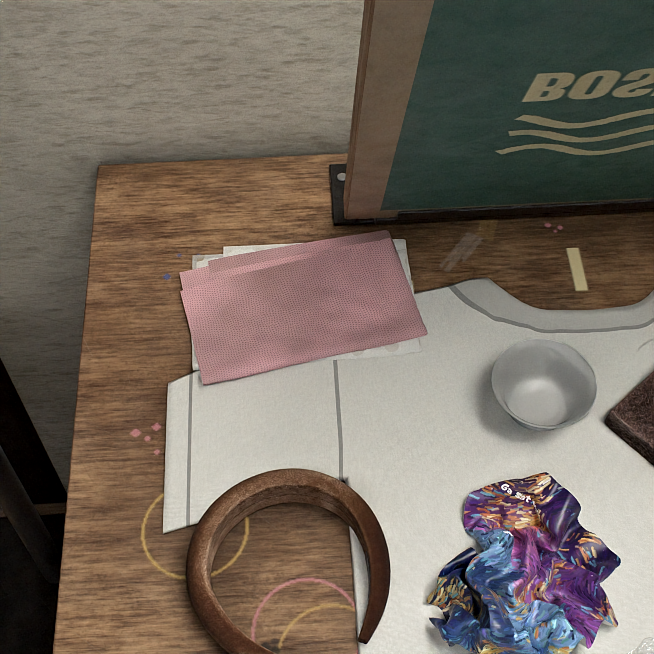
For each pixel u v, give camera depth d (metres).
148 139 1.098
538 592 0.837
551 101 0.719
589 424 0.932
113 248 1.051
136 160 1.122
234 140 1.105
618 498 0.892
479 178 0.908
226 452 0.921
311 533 0.881
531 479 0.867
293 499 0.886
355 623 0.838
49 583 1.664
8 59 1.002
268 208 1.077
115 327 0.998
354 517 0.850
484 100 0.710
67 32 0.980
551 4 0.564
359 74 0.680
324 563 0.866
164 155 1.118
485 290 1.013
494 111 0.734
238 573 0.862
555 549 0.851
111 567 0.866
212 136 1.099
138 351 0.983
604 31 0.604
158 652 0.827
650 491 0.896
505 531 0.835
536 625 0.817
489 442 0.923
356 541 0.875
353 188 0.920
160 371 0.971
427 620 0.836
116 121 1.075
